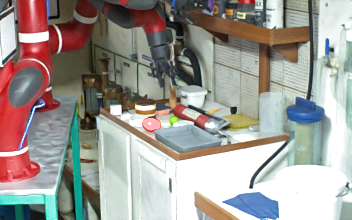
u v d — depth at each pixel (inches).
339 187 77.93
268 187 98.31
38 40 97.25
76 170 139.35
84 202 158.02
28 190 89.70
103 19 169.39
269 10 102.09
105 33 171.04
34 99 92.29
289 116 93.98
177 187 96.60
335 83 96.68
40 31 97.12
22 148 93.94
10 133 91.98
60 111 125.73
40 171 96.28
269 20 102.46
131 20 104.80
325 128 100.01
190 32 132.75
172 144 99.87
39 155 102.77
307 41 102.29
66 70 180.64
